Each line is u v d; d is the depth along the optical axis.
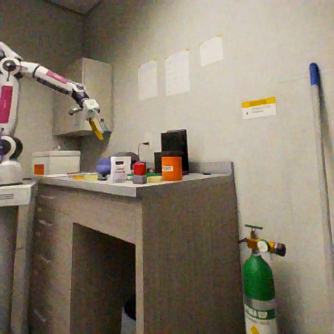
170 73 1.615
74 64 2.035
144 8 1.887
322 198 0.868
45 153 1.703
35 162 1.793
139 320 0.776
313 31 1.036
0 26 2.063
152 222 0.840
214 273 1.021
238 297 1.110
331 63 0.978
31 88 2.162
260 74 1.182
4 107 1.203
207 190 1.066
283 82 1.100
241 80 1.249
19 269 1.470
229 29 1.330
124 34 2.047
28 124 2.105
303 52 1.055
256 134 1.166
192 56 1.497
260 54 1.191
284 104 1.087
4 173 1.135
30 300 1.409
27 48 2.185
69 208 1.184
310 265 0.959
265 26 1.187
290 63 1.089
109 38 2.212
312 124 1.002
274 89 1.127
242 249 1.160
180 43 1.579
